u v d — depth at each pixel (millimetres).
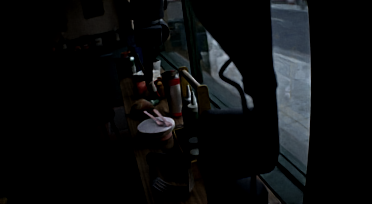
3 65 3609
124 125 3596
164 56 2355
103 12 4161
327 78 426
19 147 3349
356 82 361
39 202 2256
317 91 460
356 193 391
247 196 406
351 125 388
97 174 1389
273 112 344
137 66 2007
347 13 344
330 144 448
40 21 3934
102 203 2213
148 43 624
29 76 3837
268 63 327
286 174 765
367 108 348
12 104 3723
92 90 4055
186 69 924
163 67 2062
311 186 526
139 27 612
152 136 1026
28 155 3119
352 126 386
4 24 3770
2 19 3736
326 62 419
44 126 3918
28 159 3025
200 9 317
